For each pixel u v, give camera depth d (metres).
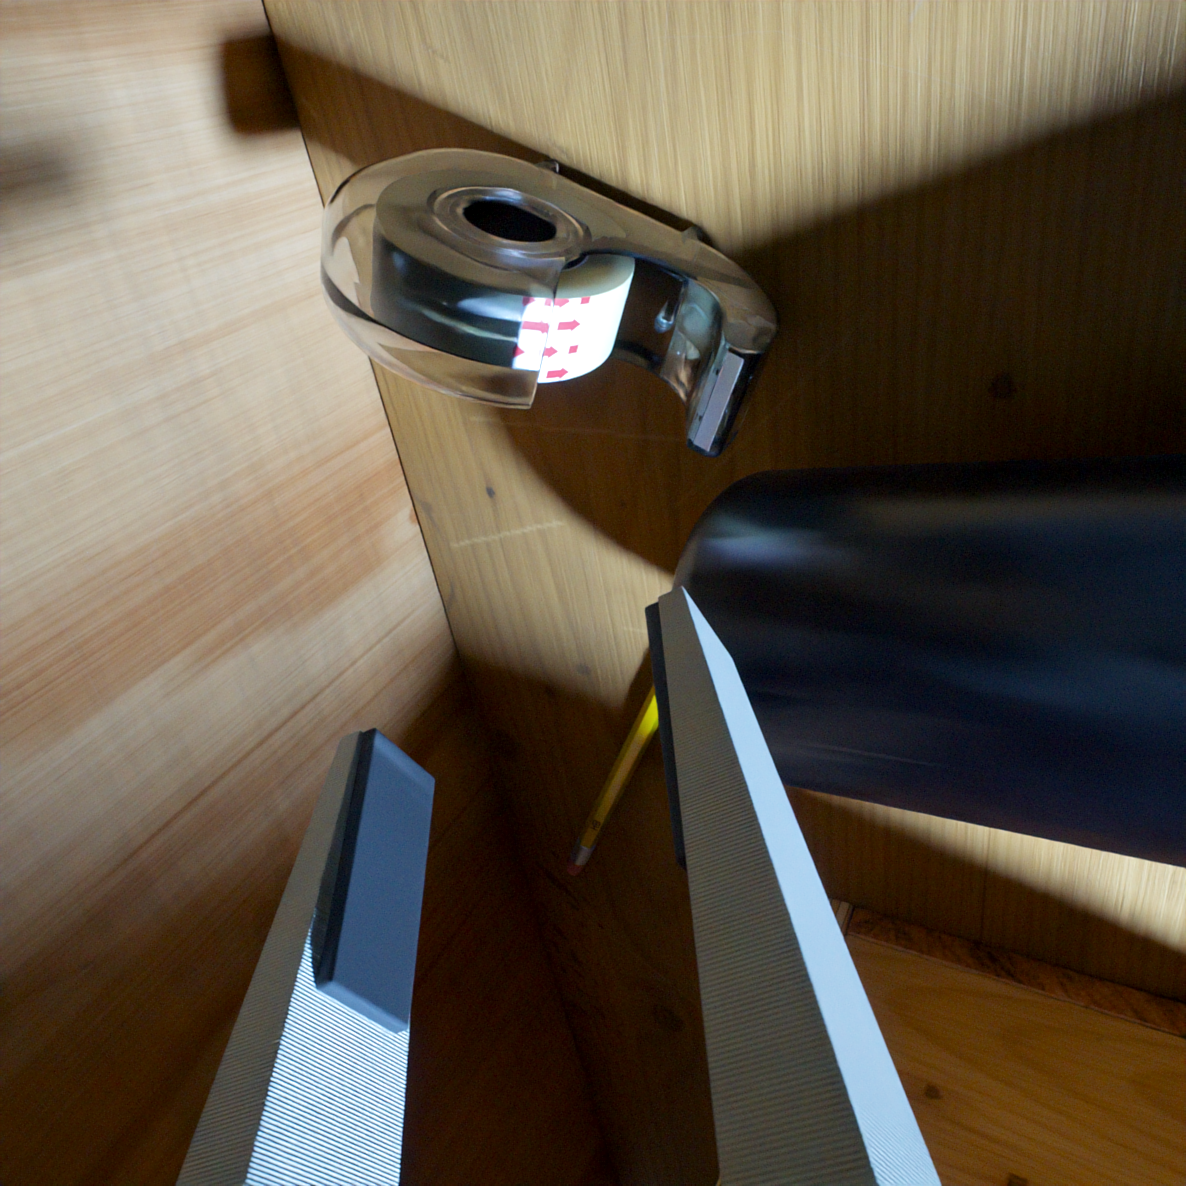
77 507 0.216
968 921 0.292
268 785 0.277
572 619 0.306
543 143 0.222
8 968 0.216
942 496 0.170
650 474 0.259
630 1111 0.483
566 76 0.211
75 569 0.218
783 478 0.200
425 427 0.292
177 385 0.235
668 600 0.099
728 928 0.067
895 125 0.185
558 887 0.399
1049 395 0.198
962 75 0.175
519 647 0.327
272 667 0.273
